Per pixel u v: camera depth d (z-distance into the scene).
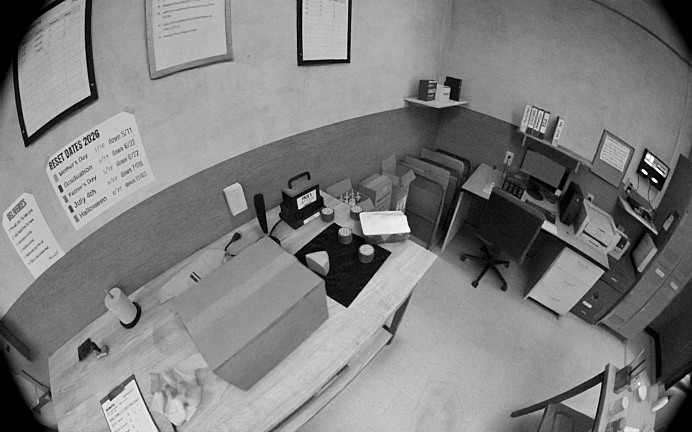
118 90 0.366
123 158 0.474
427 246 2.036
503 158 1.864
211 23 0.481
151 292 0.652
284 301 0.492
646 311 0.740
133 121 0.455
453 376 1.215
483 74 1.607
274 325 0.453
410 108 1.653
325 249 0.896
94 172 0.397
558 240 1.207
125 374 0.376
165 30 0.380
